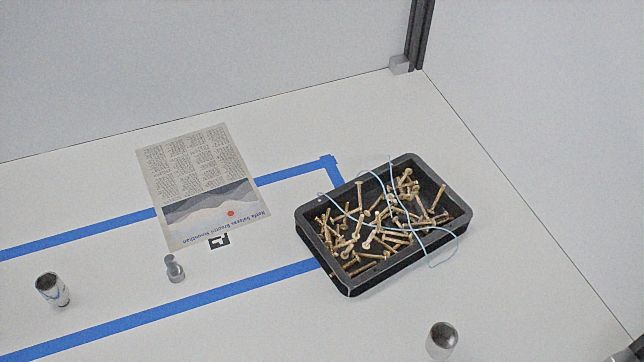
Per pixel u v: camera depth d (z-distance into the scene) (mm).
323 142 1194
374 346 895
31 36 969
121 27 1019
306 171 1139
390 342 899
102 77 1085
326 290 960
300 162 1155
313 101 1280
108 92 1117
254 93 1265
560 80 896
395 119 1241
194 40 1099
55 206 1077
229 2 1063
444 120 1240
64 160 1156
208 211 1070
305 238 1013
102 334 906
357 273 959
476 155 1171
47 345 893
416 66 1350
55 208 1074
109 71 1081
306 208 1006
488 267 992
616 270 895
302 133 1211
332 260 935
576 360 881
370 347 893
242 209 1074
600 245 915
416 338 904
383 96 1292
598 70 812
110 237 1031
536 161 1018
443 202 1053
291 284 968
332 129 1220
